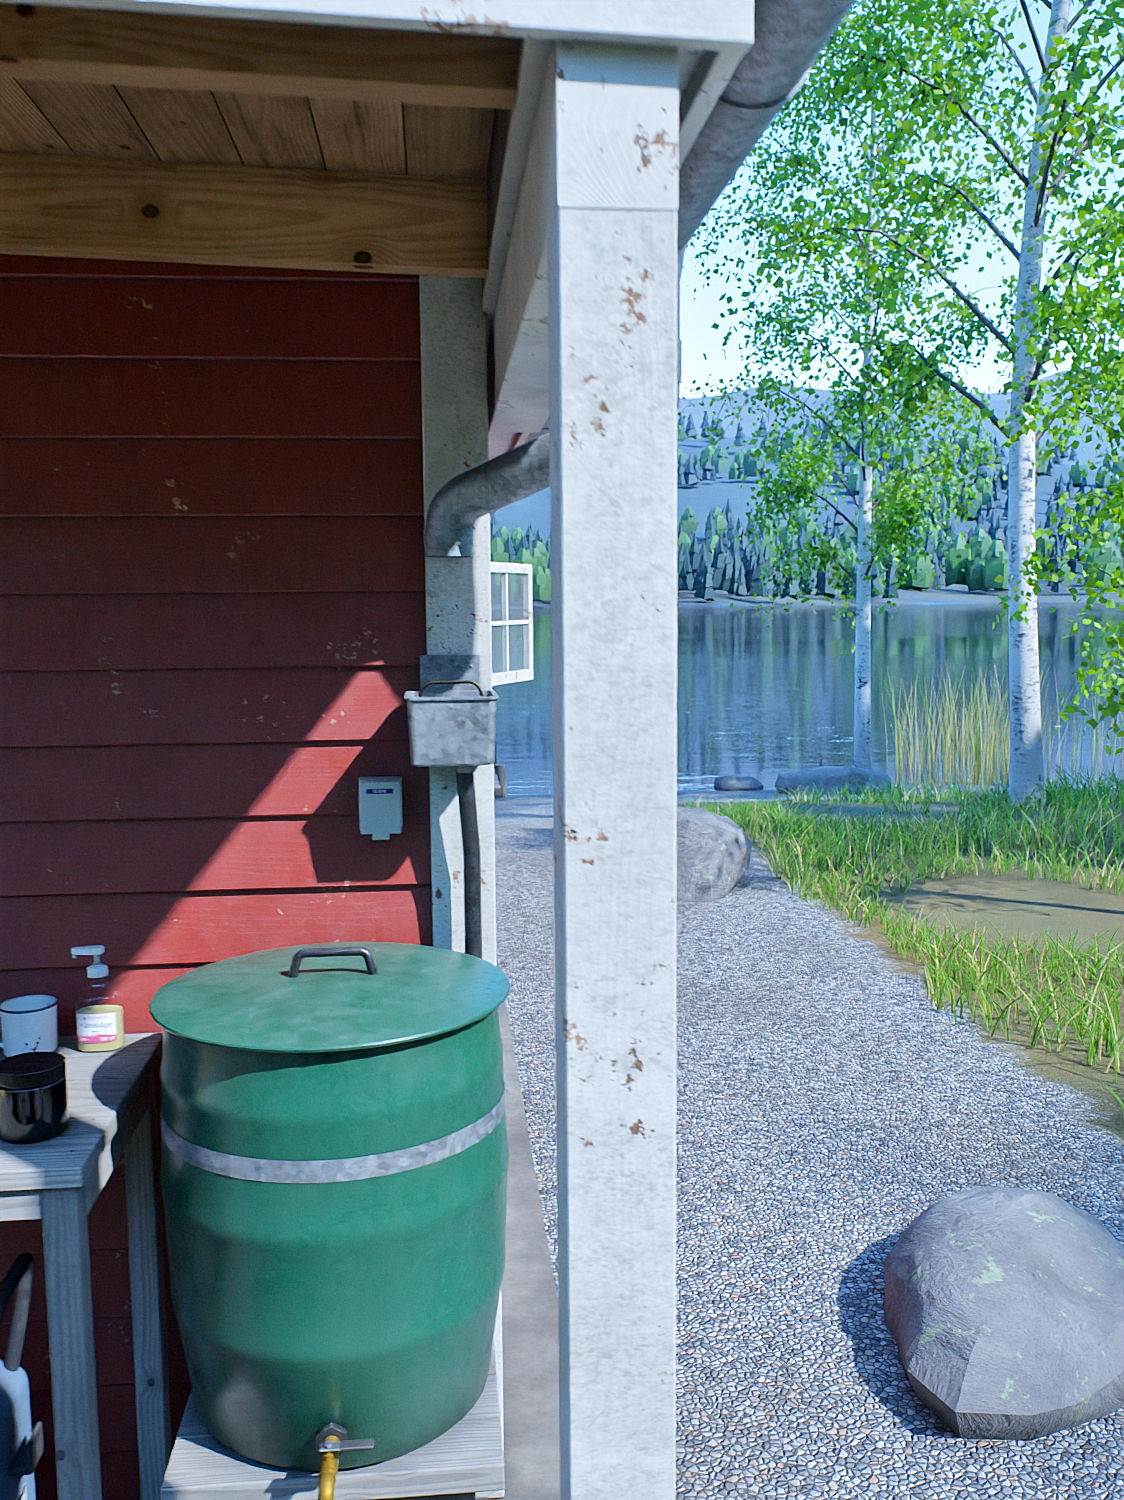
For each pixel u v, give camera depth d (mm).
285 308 2115
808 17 1105
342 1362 1756
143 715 2163
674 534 1092
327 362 2135
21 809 2159
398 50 1193
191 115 1629
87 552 2127
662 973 1134
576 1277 1157
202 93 1556
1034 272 10061
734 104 1299
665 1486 1188
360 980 1918
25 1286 2059
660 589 1096
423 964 2017
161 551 2138
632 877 1122
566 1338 1177
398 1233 1753
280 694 2183
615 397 1075
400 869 2230
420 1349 1801
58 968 2202
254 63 1182
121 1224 2255
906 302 10486
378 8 1003
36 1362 2268
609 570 1090
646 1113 1147
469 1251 1844
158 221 1810
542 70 1160
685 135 1241
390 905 2242
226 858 2202
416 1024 1758
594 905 1121
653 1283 1165
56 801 2164
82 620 2140
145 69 1180
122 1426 2296
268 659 2170
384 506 2159
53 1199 1689
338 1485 1805
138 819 2187
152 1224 2144
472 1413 1941
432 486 2154
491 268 1851
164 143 1732
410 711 2043
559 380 1071
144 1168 2133
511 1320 2957
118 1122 1875
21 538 2117
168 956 2209
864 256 10512
